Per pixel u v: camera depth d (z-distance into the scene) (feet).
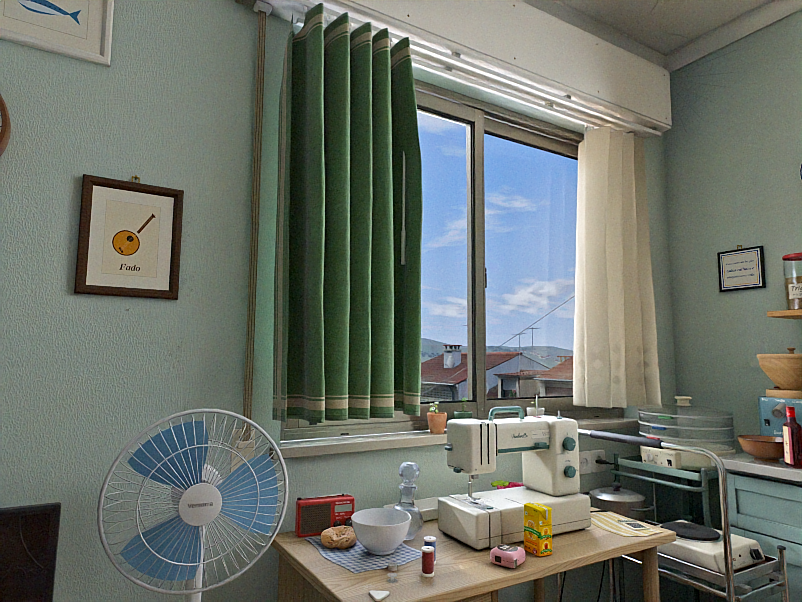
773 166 6.922
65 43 4.123
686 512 7.586
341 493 4.975
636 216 7.357
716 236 7.471
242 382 4.597
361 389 4.499
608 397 6.409
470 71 5.983
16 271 3.849
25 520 2.993
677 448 4.838
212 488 3.439
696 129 7.821
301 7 4.932
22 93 3.970
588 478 6.701
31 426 3.812
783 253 6.757
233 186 4.713
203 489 3.417
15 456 3.751
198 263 4.499
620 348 6.615
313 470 4.855
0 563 2.927
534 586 5.691
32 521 3.006
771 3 6.911
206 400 4.432
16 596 2.945
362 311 4.554
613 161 6.967
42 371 3.874
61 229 4.014
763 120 7.063
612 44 6.904
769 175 6.955
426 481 5.467
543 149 7.392
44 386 3.872
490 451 4.324
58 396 3.909
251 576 4.493
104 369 4.074
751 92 7.215
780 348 6.716
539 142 7.327
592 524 4.799
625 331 6.949
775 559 4.964
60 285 3.978
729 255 7.271
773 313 6.221
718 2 6.950
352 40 4.934
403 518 4.187
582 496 4.642
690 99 7.932
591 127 7.148
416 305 4.842
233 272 4.643
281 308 4.393
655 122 7.247
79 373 3.989
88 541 3.926
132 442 3.406
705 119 7.719
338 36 4.706
